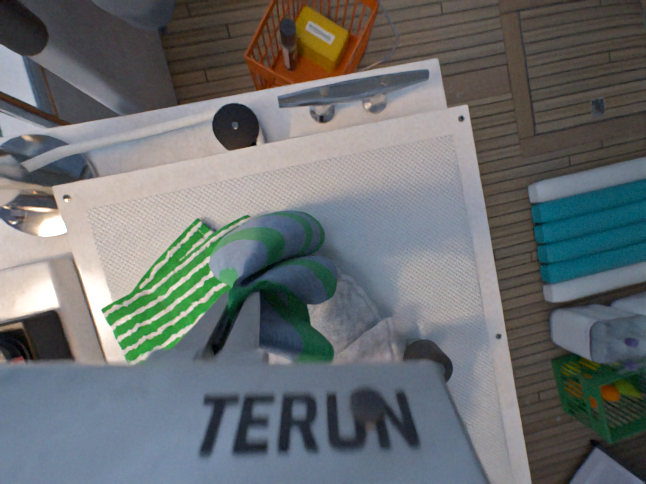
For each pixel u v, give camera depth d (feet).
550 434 4.266
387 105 1.093
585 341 3.515
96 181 0.889
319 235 0.763
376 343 0.852
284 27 2.867
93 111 1.835
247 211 0.933
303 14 3.228
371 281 0.988
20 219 0.978
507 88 3.804
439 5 3.643
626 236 3.798
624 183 3.826
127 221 0.902
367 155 0.954
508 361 1.063
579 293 3.805
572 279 3.863
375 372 0.171
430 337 1.023
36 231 0.993
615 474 4.089
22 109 1.173
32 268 0.934
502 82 3.792
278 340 0.359
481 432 1.071
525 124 3.864
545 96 3.859
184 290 0.825
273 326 0.382
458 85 3.742
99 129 1.010
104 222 0.897
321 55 3.312
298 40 3.261
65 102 1.615
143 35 2.898
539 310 4.095
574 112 3.914
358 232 0.971
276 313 0.469
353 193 0.959
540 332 4.123
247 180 0.926
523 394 4.175
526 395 4.181
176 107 1.027
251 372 0.168
